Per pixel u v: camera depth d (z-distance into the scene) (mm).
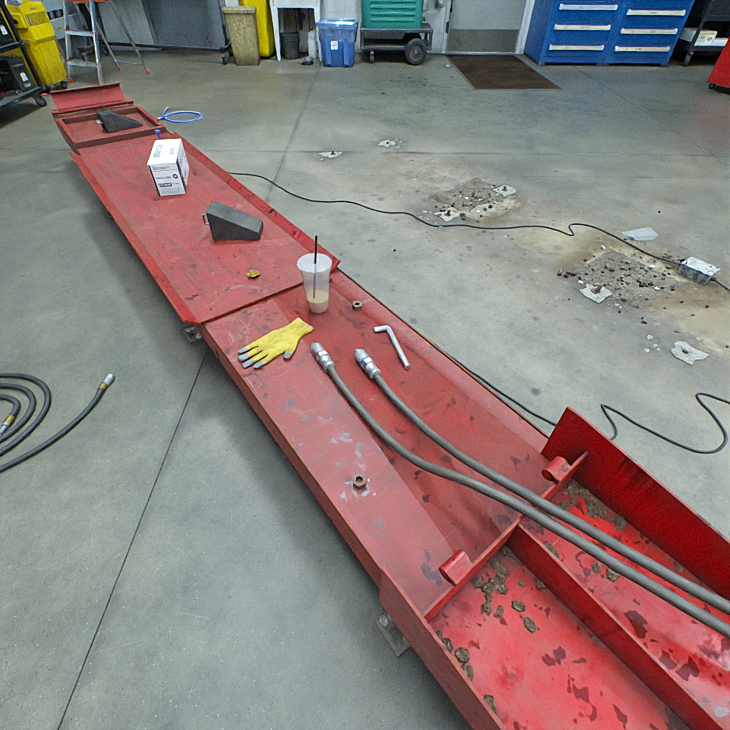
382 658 869
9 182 2514
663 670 581
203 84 4192
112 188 1822
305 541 1036
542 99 3890
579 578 732
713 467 1189
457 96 3943
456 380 1066
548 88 4145
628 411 1328
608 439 751
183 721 797
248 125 3298
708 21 5077
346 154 2875
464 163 2775
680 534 720
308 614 925
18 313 1649
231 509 1092
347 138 3102
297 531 1053
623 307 1703
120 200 1741
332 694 827
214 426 1276
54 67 3819
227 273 1371
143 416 1301
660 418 1310
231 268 1391
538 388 1393
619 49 4756
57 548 1020
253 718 801
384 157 2841
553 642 665
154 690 830
